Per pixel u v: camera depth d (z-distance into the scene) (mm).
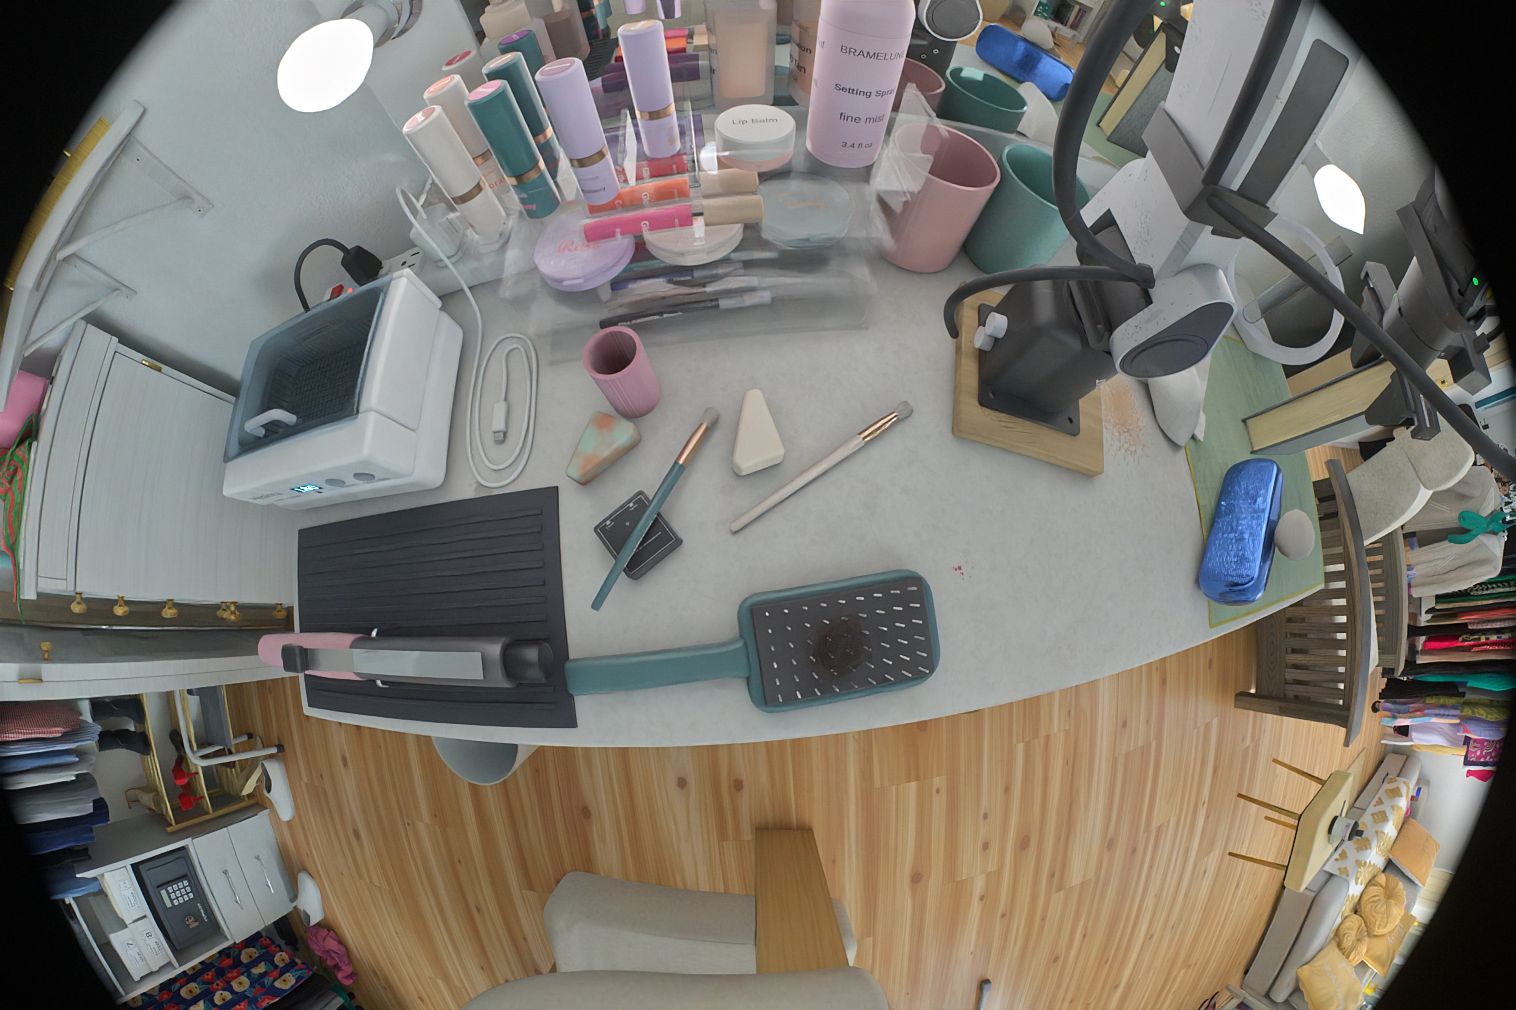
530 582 290
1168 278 132
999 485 300
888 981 901
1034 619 288
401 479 263
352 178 227
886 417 297
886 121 155
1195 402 261
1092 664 283
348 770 984
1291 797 888
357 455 208
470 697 282
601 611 292
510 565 292
